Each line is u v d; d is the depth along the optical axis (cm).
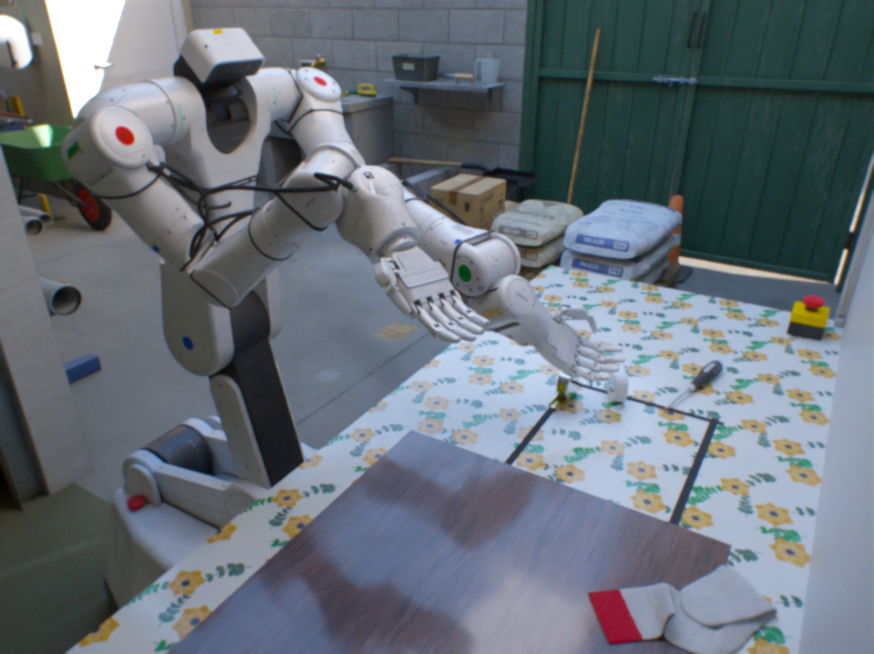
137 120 100.7
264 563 89.1
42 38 480.8
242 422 140.5
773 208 373.5
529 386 129.2
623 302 164.6
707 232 397.6
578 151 405.6
